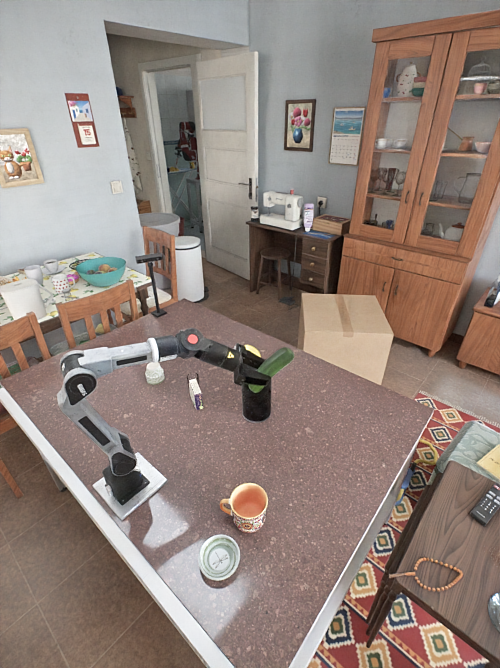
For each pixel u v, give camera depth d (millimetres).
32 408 1228
